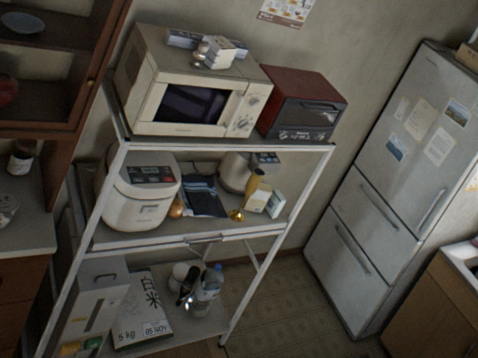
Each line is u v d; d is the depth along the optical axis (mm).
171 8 1845
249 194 1953
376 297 2604
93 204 1721
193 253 2589
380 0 2450
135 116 1504
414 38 2748
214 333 2234
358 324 2653
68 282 1594
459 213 2597
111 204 1624
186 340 2137
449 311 2430
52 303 1666
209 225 1887
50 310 1841
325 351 2560
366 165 2856
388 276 2576
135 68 1583
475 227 2835
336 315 2820
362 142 2953
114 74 1778
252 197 2047
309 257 3042
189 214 1881
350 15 2384
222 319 2311
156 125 1521
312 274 3040
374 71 2691
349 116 2760
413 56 2823
